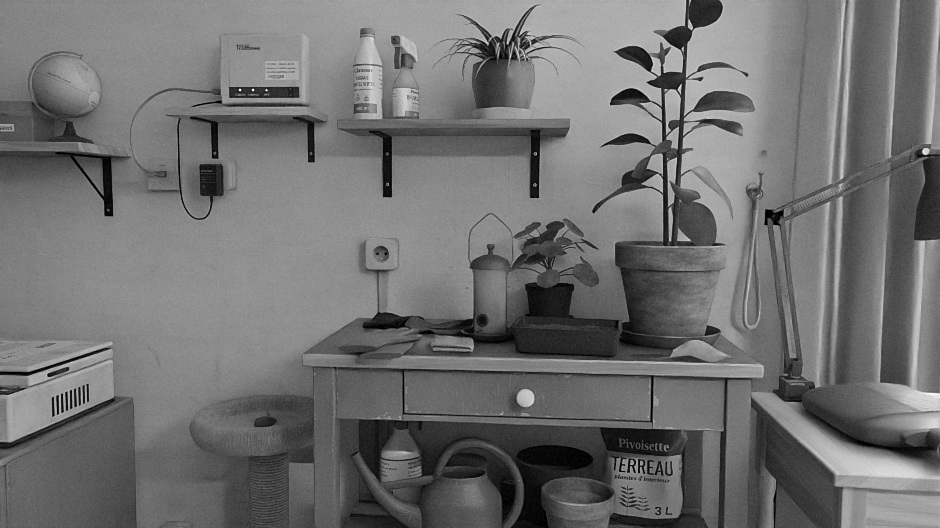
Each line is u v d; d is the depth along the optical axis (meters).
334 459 1.392
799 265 1.558
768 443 1.454
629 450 1.598
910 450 1.169
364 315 1.800
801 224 1.552
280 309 1.817
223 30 1.774
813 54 1.525
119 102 1.811
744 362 1.310
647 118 1.703
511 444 1.793
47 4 1.806
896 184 1.574
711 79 1.684
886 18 1.479
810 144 1.534
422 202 1.765
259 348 1.830
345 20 1.746
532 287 1.615
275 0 1.757
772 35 1.665
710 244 1.525
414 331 1.487
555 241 1.744
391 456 1.647
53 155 1.777
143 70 1.799
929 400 1.233
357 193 1.777
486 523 1.450
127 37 1.796
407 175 1.763
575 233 1.599
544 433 1.784
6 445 1.455
